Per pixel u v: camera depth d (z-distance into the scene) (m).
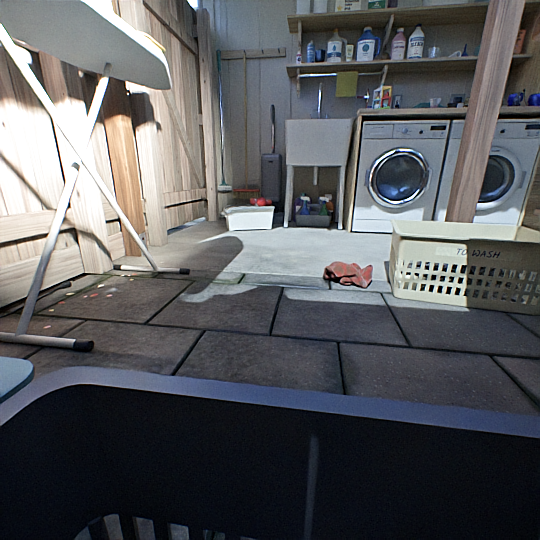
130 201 1.523
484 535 0.177
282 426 0.176
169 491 0.207
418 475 0.171
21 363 0.208
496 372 0.692
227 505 0.202
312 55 2.452
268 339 0.821
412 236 1.012
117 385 0.188
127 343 0.793
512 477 0.162
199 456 0.193
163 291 1.148
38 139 1.122
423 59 2.253
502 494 0.167
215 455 0.191
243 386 0.188
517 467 0.160
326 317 0.951
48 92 1.102
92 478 0.209
